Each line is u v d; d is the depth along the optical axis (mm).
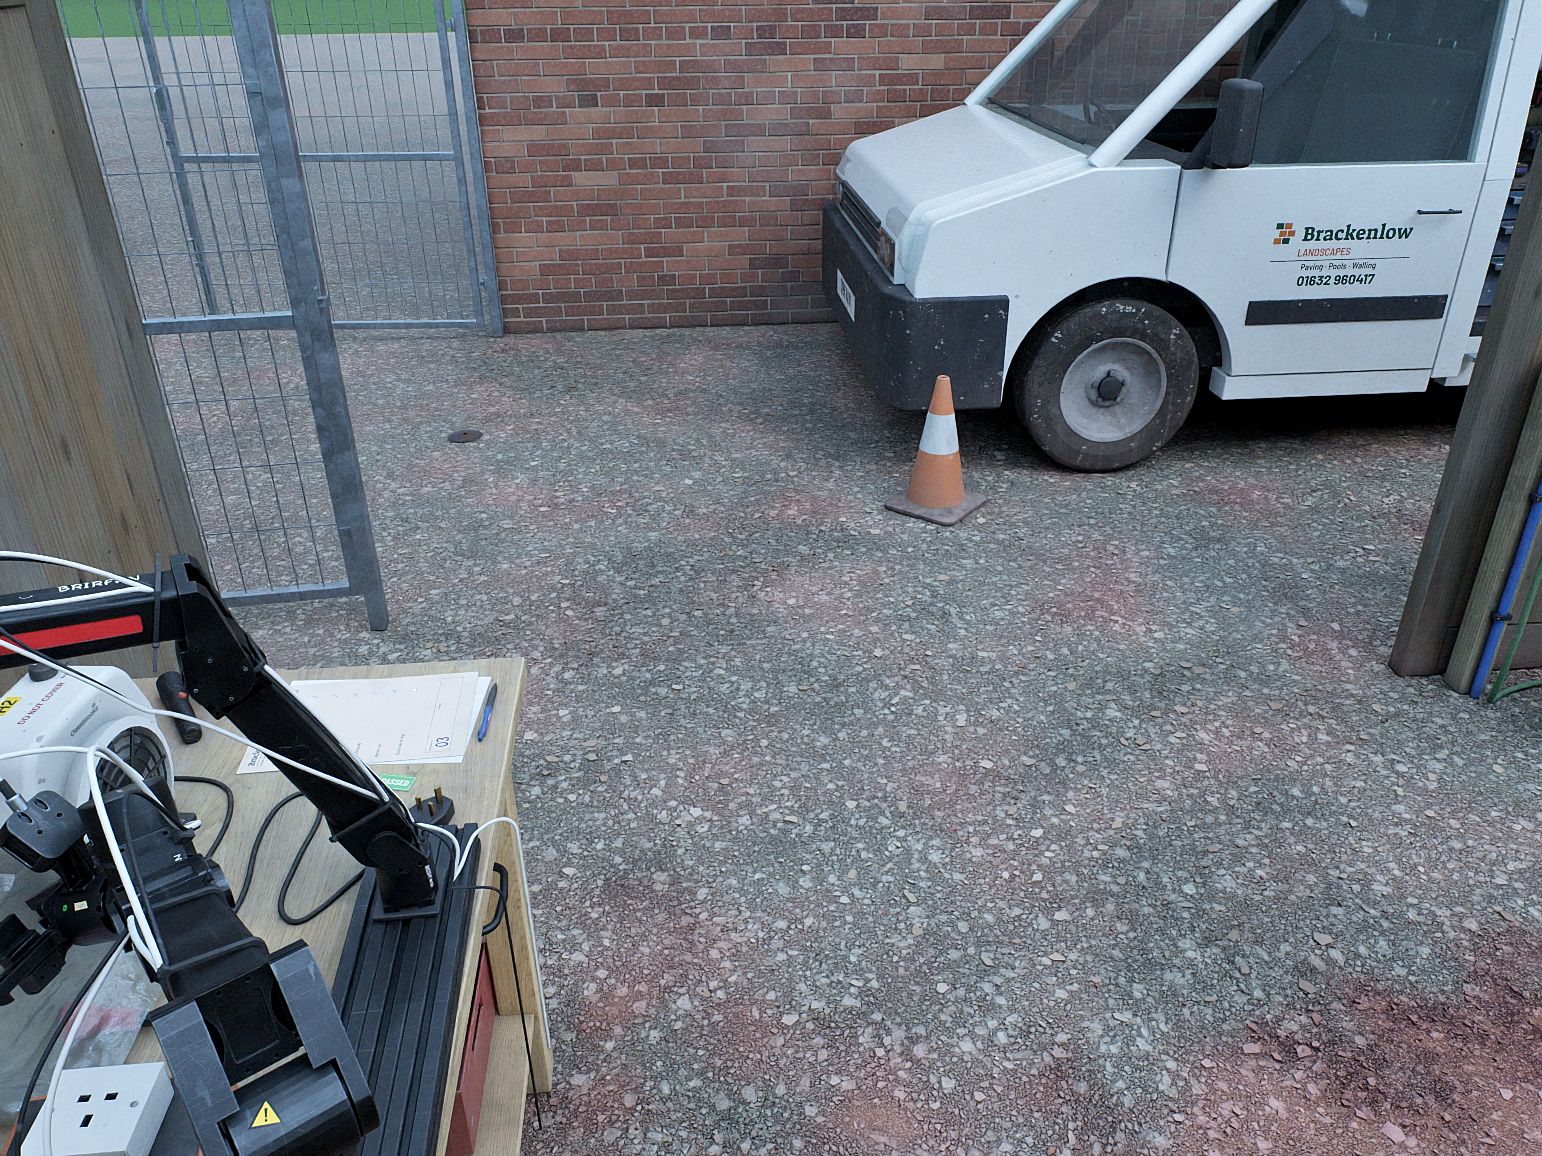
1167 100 3970
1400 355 4460
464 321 6229
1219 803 2837
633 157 6022
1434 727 3106
